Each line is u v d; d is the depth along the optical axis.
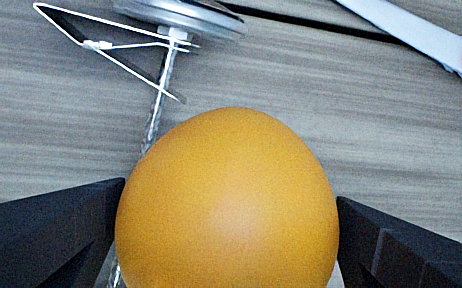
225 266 0.082
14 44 0.160
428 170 0.224
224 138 0.090
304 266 0.087
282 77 0.194
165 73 0.157
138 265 0.089
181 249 0.083
